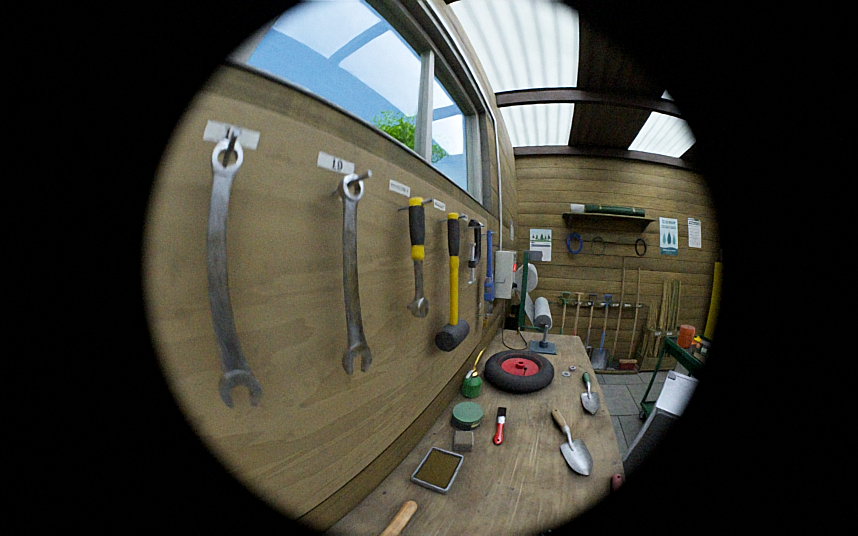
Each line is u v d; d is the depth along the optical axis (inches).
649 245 67.65
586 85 40.68
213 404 3.53
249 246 5.71
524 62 40.39
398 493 11.46
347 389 10.06
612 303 78.80
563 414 20.96
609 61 26.36
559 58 34.38
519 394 28.01
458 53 24.94
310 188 7.92
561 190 91.60
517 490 10.88
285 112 6.37
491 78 51.59
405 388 15.49
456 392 30.05
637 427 31.74
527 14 21.98
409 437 17.53
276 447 5.36
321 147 8.00
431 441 19.36
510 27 28.03
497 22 27.57
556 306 96.15
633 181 69.27
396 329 14.32
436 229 19.00
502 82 53.33
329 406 8.75
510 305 88.20
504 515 8.22
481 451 17.28
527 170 99.60
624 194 73.28
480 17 27.00
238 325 5.22
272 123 5.51
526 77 46.93
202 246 4.00
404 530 7.21
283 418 6.20
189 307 3.51
